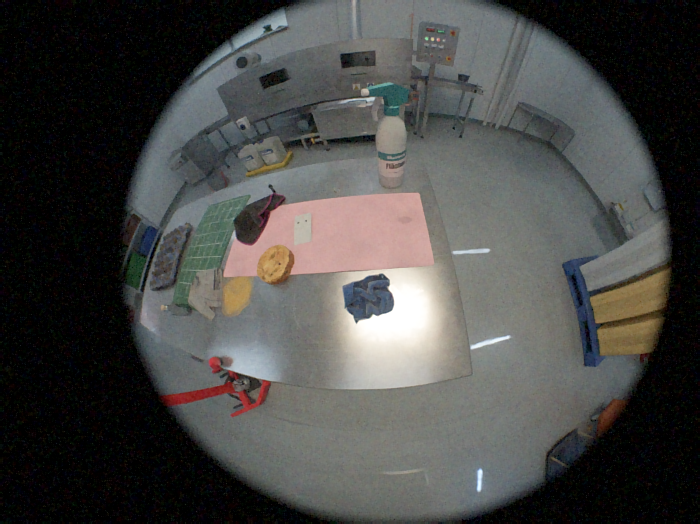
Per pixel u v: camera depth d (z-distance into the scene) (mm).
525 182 1840
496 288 1188
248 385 728
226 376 764
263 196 444
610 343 635
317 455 599
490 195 1645
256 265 337
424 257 359
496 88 1858
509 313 1099
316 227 387
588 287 993
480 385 877
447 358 273
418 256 360
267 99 1176
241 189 468
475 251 1327
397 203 425
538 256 1328
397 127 291
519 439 624
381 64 1110
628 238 1314
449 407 817
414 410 814
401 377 257
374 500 408
